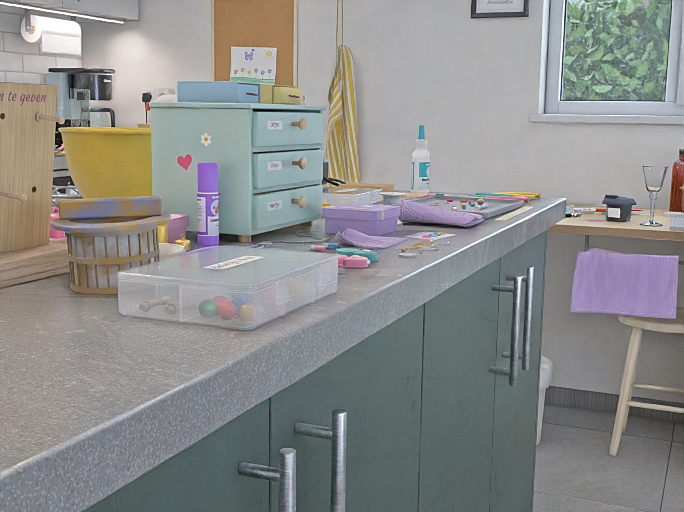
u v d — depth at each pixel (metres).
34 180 0.851
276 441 0.700
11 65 3.589
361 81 3.474
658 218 2.788
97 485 0.446
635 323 2.765
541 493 2.552
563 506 2.468
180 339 0.617
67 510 0.426
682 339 3.137
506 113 3.269
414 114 3.408
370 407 0.893
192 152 1.088
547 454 2.848
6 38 3.552
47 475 0.411
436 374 1.104
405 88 3.408
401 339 0.967
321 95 3.549
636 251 3.156
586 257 2.593
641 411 3.216
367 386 0.880
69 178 3.060
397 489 0.994
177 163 1.099
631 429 3.090
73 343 0.602
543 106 3.308
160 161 1.108
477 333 1.284
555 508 2.455
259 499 0.680
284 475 0.627
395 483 0.986
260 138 1.067
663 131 3.065
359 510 0.886
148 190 1.274
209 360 0.566
